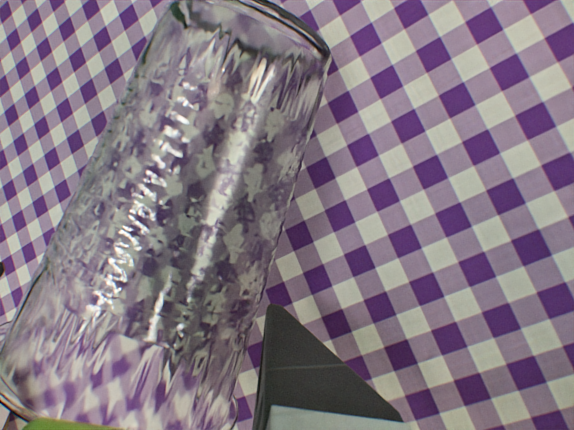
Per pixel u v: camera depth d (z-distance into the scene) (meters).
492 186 0.139
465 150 0.142
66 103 0.210
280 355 0.108
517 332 0.136
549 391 0.133
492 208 0.139
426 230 0.147
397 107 0.150
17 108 0.224
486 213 0.140
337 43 0.158
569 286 0.131
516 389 0.136
